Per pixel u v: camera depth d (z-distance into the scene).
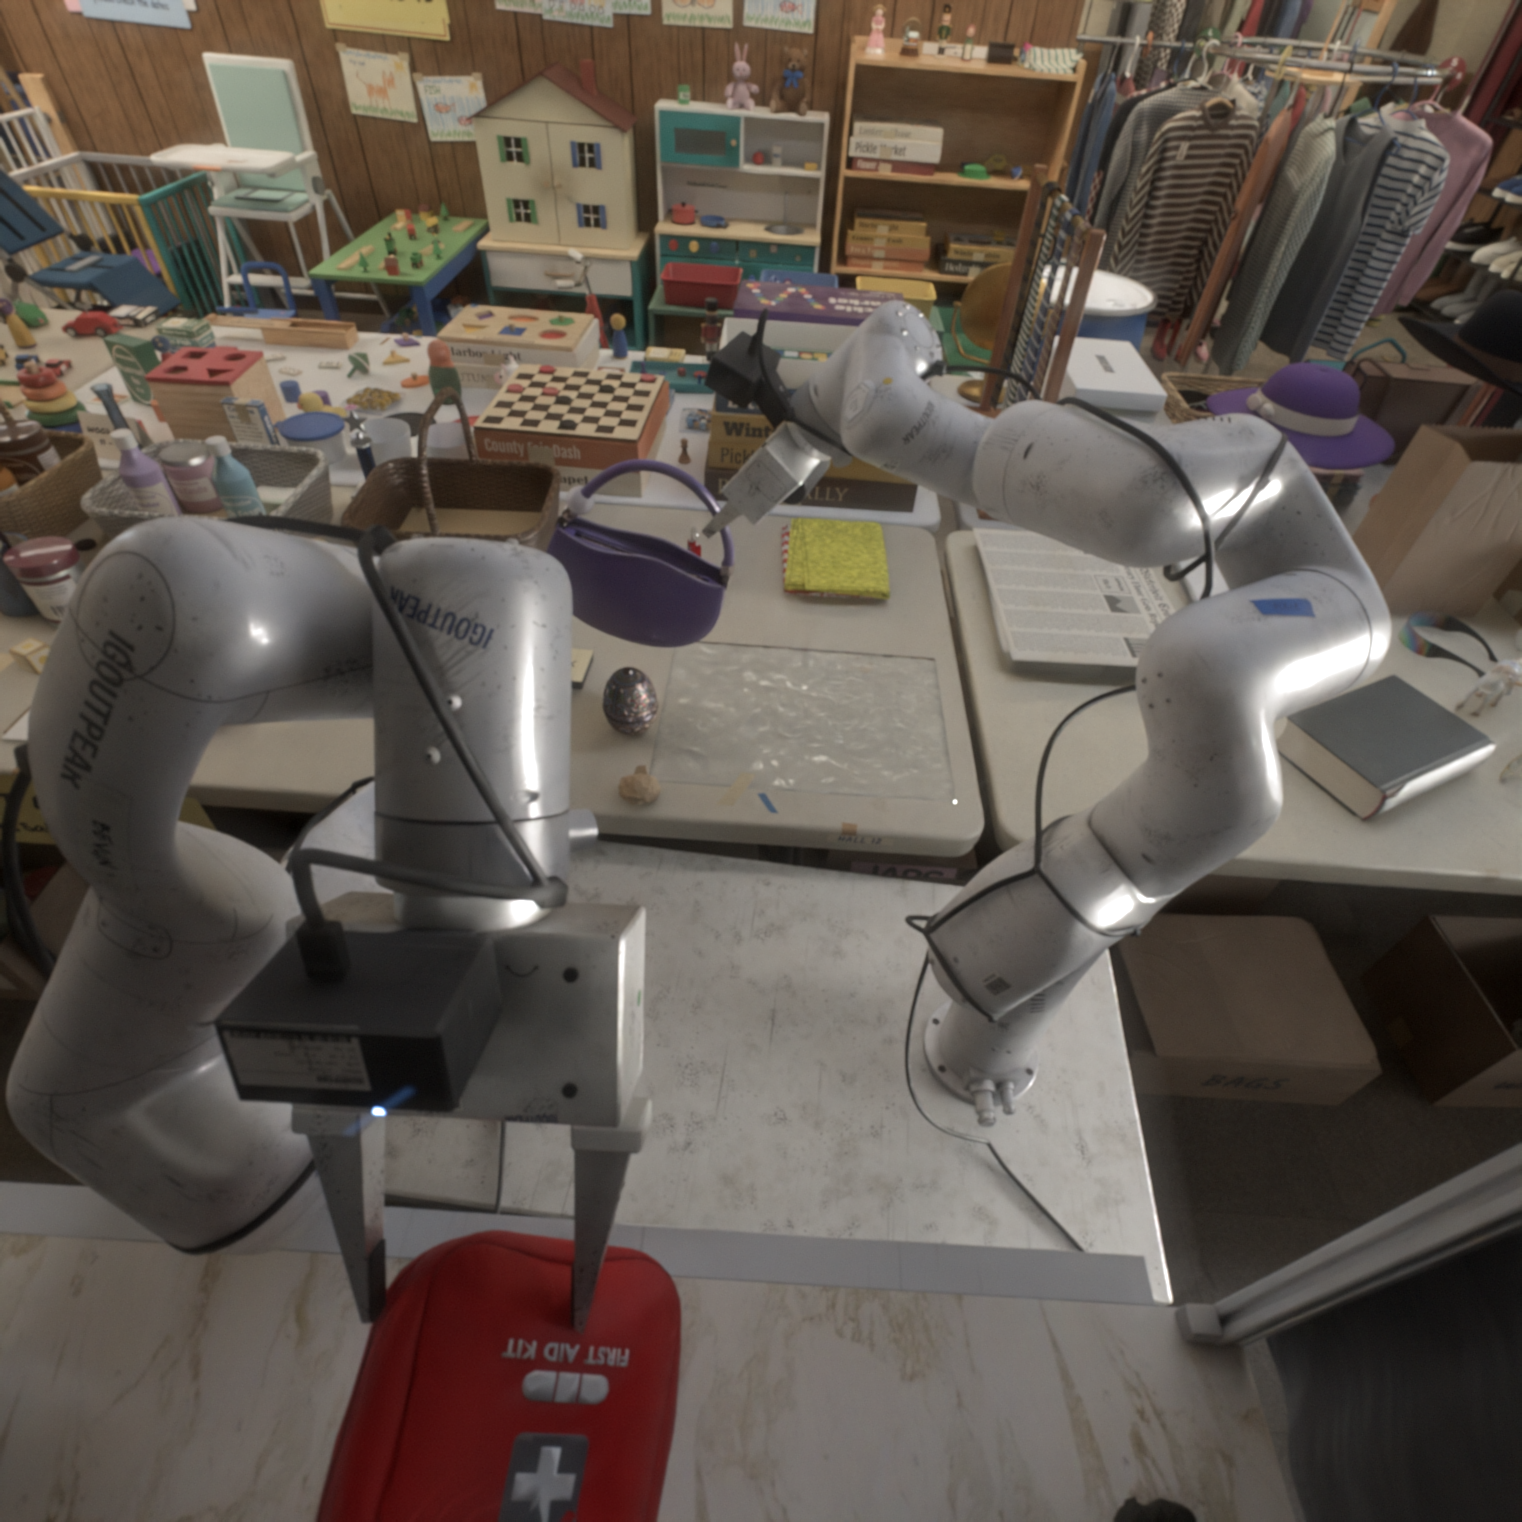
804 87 3.408
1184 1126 1.557
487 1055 0.329
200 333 1.918
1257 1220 1.448
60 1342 0.503
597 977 0.324
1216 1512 0.476
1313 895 1.955
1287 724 1.164
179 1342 0.506
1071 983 0.745
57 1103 0.376
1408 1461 0.409
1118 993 1.575
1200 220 3.144
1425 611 1.411
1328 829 1.091
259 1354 0.503
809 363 1.439
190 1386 0.491
